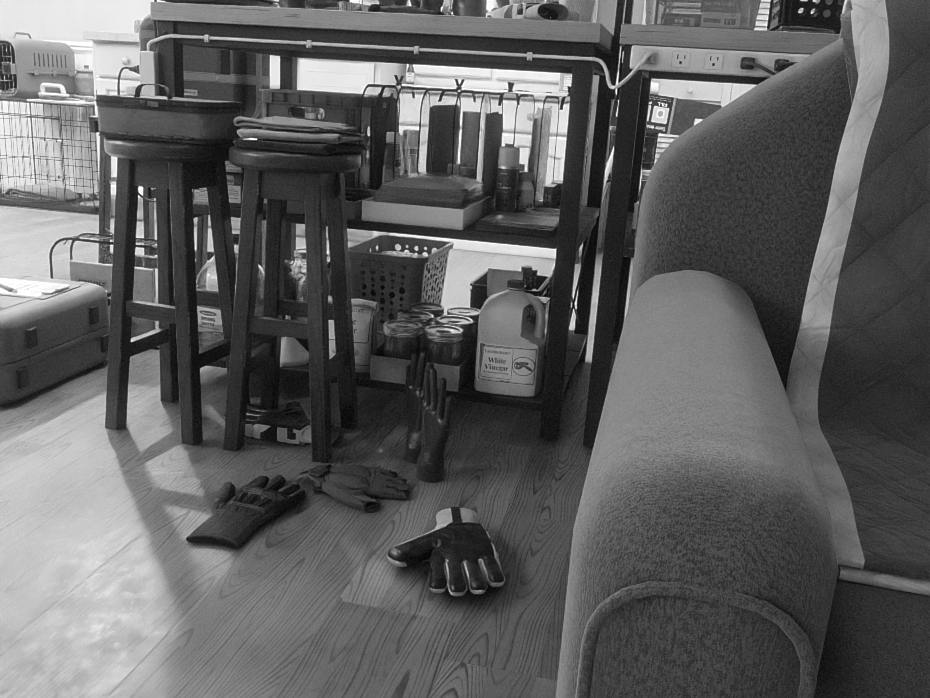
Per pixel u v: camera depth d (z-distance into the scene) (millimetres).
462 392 2038
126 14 4893
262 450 1874
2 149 5279
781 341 906
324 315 1774
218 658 1200
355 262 2430
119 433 1913
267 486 1667
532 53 1813
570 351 2416
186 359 1839
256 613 1305
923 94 785
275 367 2003
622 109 1787
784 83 862
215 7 1918
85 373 2271
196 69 2532
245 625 1275
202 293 1993
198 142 1738
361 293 2457
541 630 1309
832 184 819
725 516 397
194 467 1773
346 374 1975
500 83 4238
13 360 1997
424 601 1363
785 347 906
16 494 1616
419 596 1376
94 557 1426
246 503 1588
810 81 847
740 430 458
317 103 2301
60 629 1239
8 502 1585
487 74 4219
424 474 1771
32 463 1744
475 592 1356
